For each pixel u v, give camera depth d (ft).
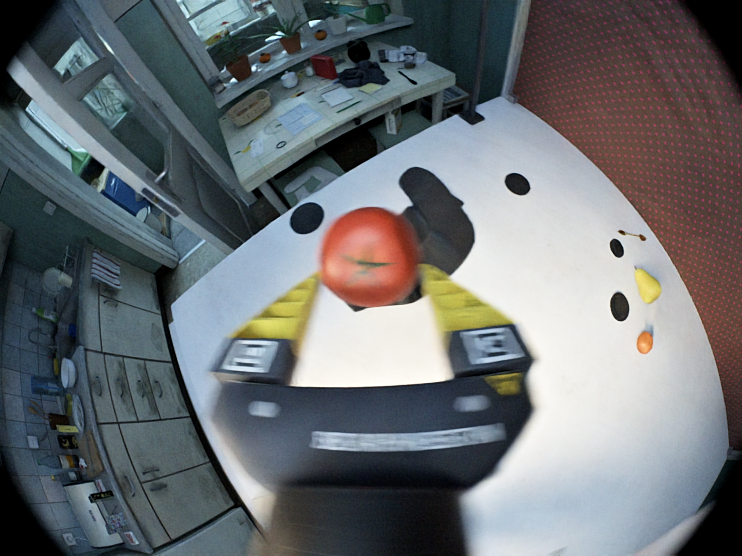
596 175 1.725
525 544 0.876
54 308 2.740
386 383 1.502
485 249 1.684
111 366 2.813
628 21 0.486
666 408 0.920
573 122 1.698
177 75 2.560
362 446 0.200
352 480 0.171
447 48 4.736
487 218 1.759
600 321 1.350
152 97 2.551
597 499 0.858
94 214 3.140
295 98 3.373
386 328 1.619
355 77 3.244
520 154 1.913
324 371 1.585
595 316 1.371
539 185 1.782
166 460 2.725
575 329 1.380
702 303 0.977
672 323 1.140
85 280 2.954
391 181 1.998
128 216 4.472
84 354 2.320
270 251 1.961
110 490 1.333
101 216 3.336
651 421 0.943
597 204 1.635
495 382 0.243
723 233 0.598
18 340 1.415
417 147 2.088
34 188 1.607
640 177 1.320
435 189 1.851
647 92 0.788
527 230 1.675
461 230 1.734
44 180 1.747
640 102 0.909
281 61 3.367
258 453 0.191
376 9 3.193
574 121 1.680
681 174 0.870
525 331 1.454
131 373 3.207
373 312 1.668
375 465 0.182
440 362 1.492
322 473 0.177
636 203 1.498
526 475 1.116
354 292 0.475
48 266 2.678
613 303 1.344
